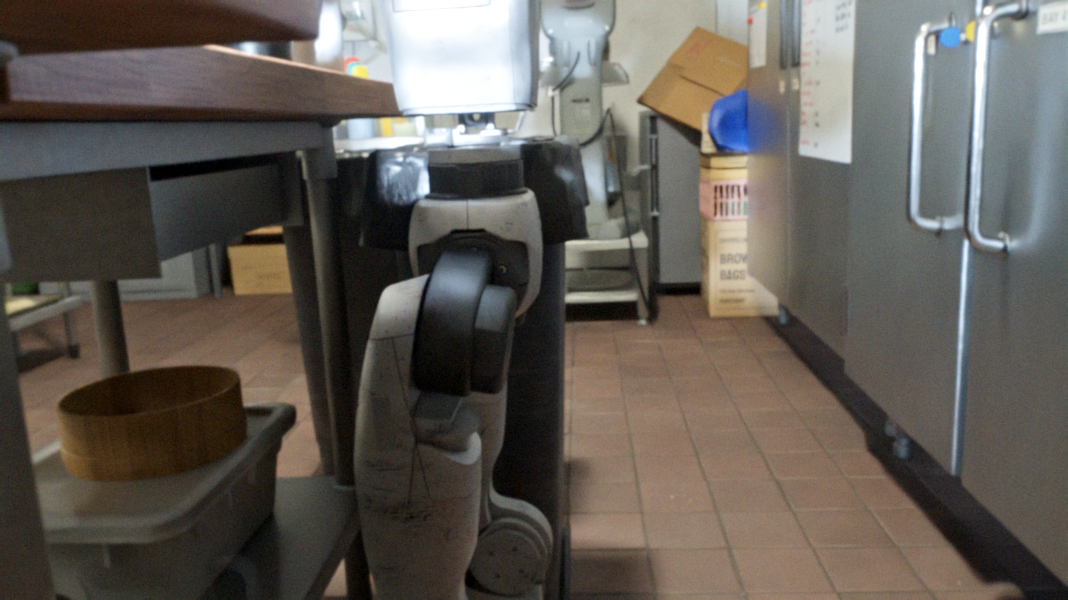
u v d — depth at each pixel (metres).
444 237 0.730
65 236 0.822
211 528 1.060
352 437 1.338
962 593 1.463
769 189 2.953
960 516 1.734
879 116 1.749
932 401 1.525
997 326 1.273
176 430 1.068
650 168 3.855
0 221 0.326
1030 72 1.158
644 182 4.090
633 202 4.696
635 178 3.636
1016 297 1.214
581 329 3.433
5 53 0.312
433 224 0.728
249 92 0.649
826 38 2.199
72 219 0.818
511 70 0.691
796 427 2.264
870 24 1.785
